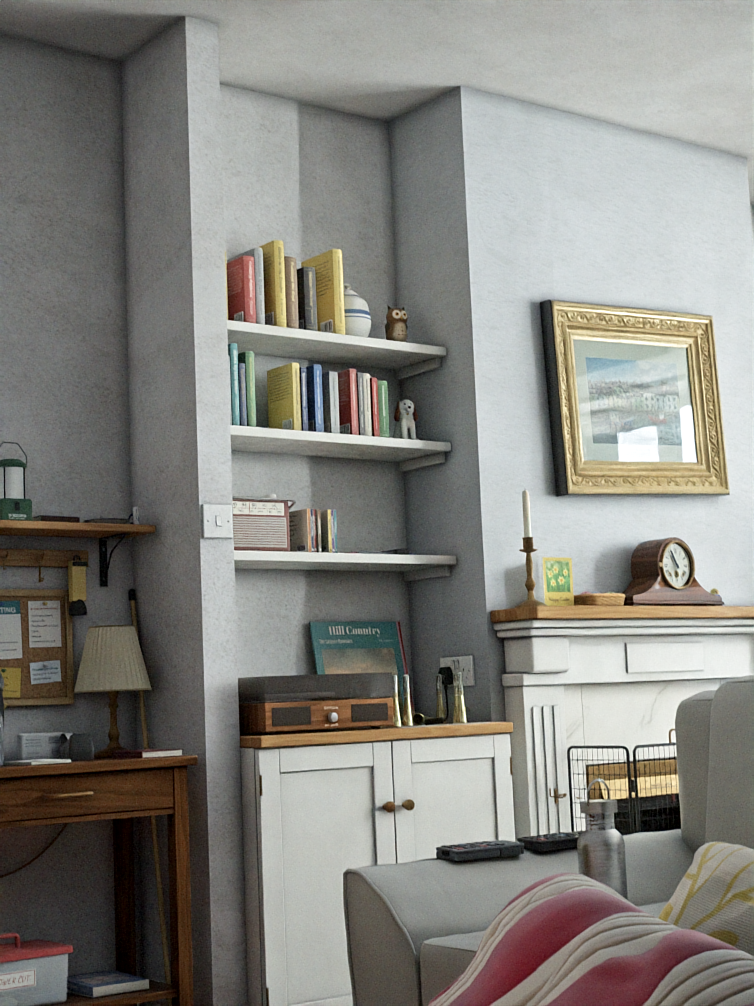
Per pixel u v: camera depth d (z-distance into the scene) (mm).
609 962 542
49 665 4210
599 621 4705
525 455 4843
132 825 4221
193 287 4206
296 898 4084
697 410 5290
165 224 4336
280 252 4557
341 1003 4117
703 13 4418
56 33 4372
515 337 4877
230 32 4413
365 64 4675
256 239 4786
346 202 5008
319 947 4107
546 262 4994
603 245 5158
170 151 4330
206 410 4185
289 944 4055
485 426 4760
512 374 4851
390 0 4252
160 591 4279
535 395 4898
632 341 5150
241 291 4489
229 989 4020
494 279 4854
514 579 4756
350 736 4218
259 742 4054
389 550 4721
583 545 4943
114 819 4222
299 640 4705
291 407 4540
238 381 4431
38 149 4387
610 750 4876
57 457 4309
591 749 4830
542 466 4879
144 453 4379
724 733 3048
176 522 4226
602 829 2471
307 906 4101
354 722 4258
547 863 2992
